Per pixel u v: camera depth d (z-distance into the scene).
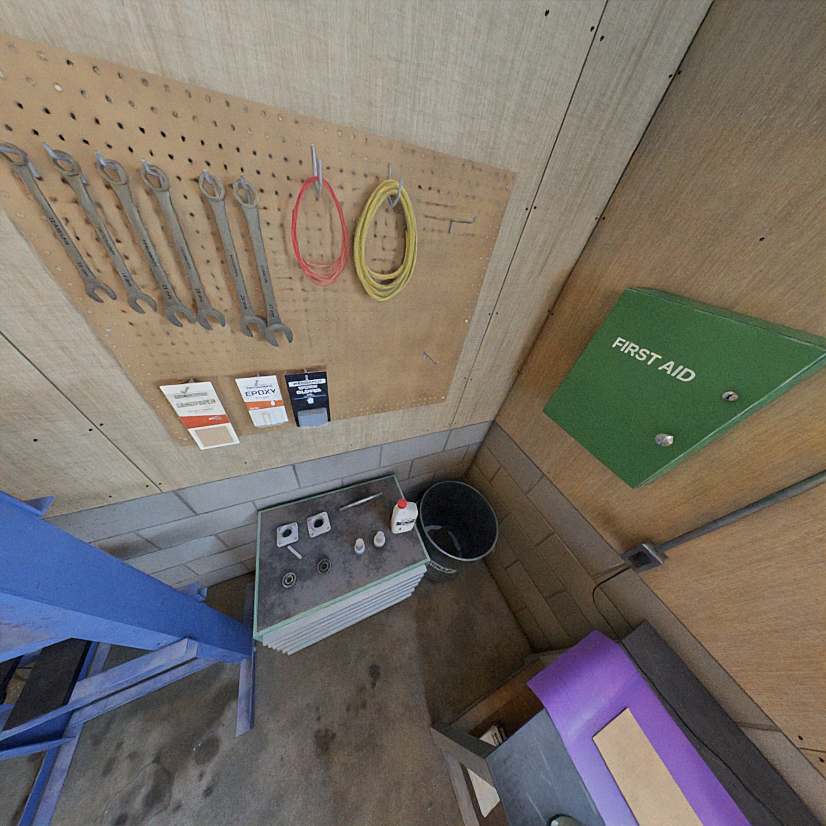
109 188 0.409
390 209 0.553
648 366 0.634
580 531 1.034
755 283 0.553
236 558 1.346
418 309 0.772
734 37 0.530
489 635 1.439
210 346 0.597
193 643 0.777
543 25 0.474
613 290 0.799
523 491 1.299
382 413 1.025
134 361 0.558
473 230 0.652
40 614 0.425
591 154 0.663
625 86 0.590
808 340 0.447
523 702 1.124
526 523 1.311
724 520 0.633
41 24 0.310
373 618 1.429
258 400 0.700
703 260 0.617
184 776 0.984
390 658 1.313
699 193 0.607
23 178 0.344
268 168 0.444
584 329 0.897
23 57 0.307
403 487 1.549
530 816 0.537
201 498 0.951
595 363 0.747
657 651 0.784
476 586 1.620
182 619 0.751
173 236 0.432
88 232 0.415
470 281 0.748
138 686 1.077
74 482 0.717
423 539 1.359
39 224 0.391
